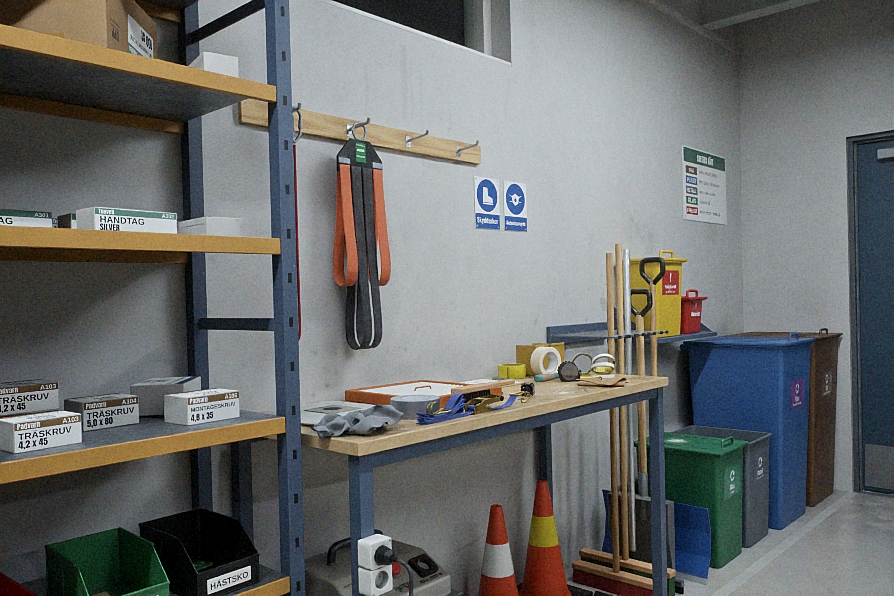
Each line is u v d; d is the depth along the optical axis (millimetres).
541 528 2830
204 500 1942
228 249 1550
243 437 1572
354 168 2290
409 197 2566
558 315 3227
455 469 2726
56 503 1715
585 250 3392
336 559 2036
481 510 2832
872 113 4235
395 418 1793
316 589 1923
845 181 4340
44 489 1696
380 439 1680
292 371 1665
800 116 4501
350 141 2283
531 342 3079
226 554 1703
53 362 1713
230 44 2060
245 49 2095
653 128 3890
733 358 3808
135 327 1855
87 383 1768
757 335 4275
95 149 1788
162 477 1903
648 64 3857
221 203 2034
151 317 1886
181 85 1601
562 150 3263
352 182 2282
